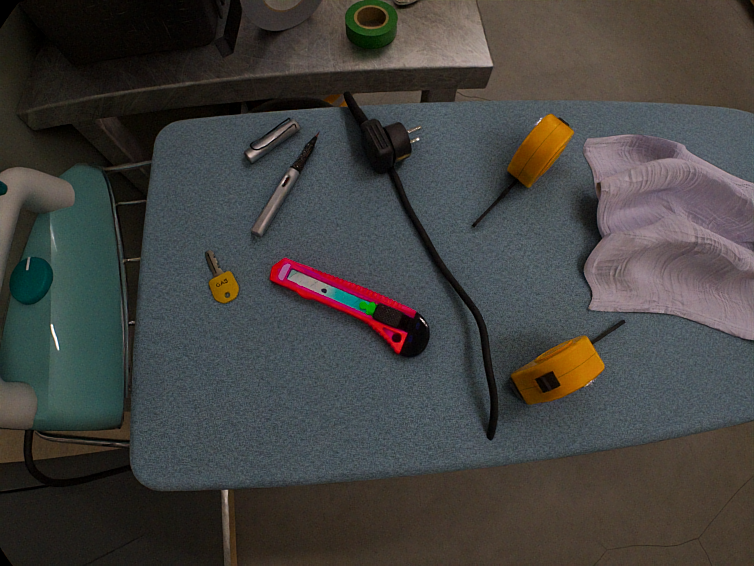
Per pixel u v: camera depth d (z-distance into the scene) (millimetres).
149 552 698
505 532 1103
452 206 401
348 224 392
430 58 452
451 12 475
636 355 365
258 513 1098
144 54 446
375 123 383
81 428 296
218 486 326
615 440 344
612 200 374
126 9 379
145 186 659
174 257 378
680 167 364
